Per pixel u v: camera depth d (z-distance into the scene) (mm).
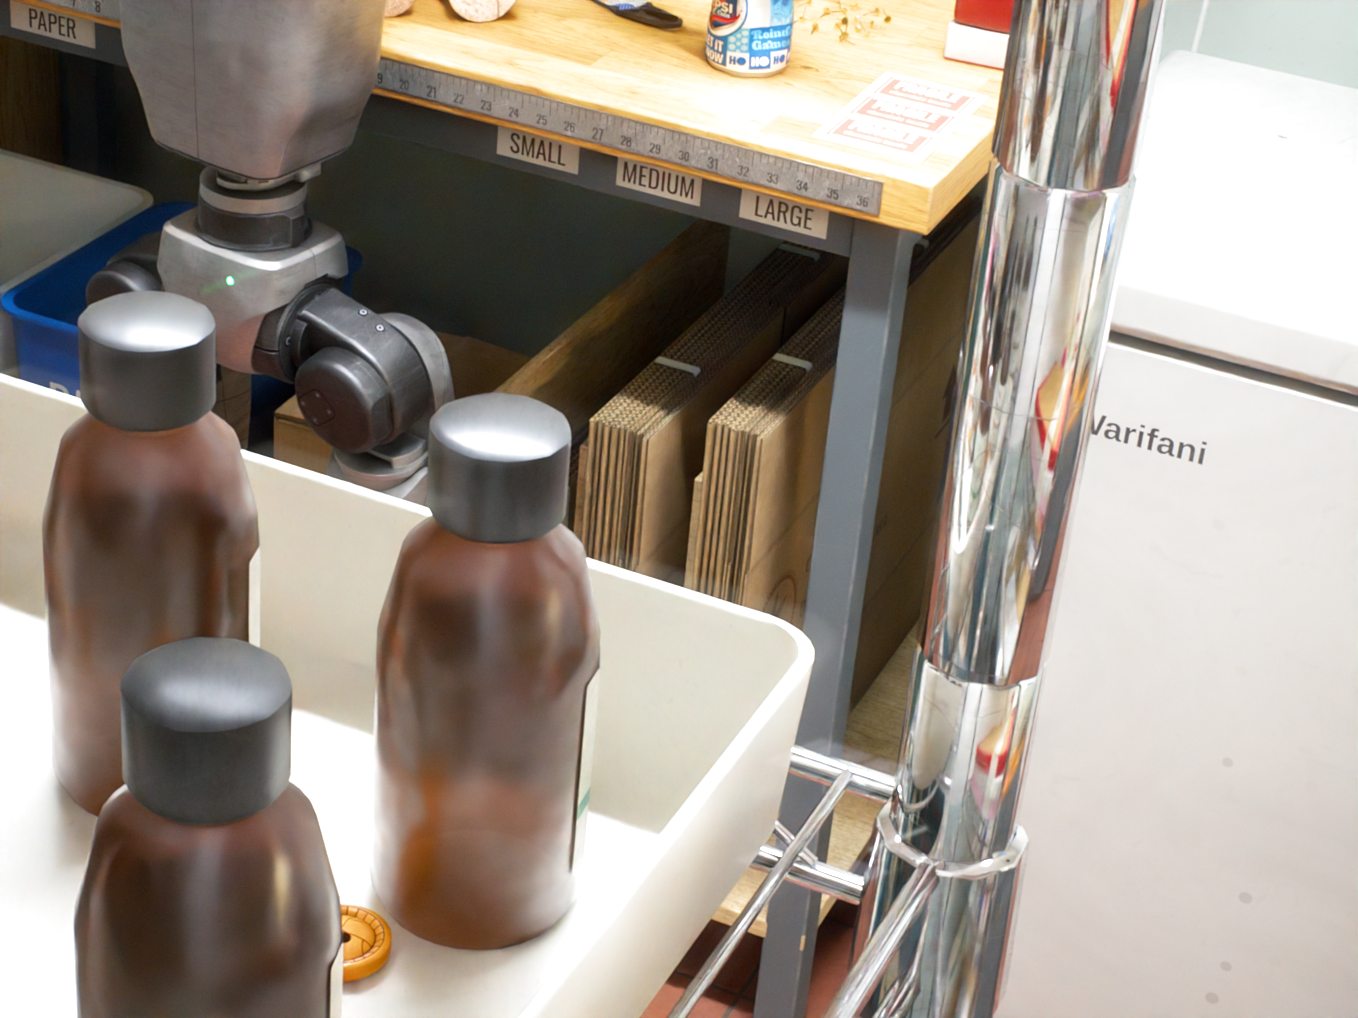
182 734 356
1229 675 2113
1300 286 1996
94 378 456
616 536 2296
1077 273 447
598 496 2280
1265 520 2040
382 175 3024
